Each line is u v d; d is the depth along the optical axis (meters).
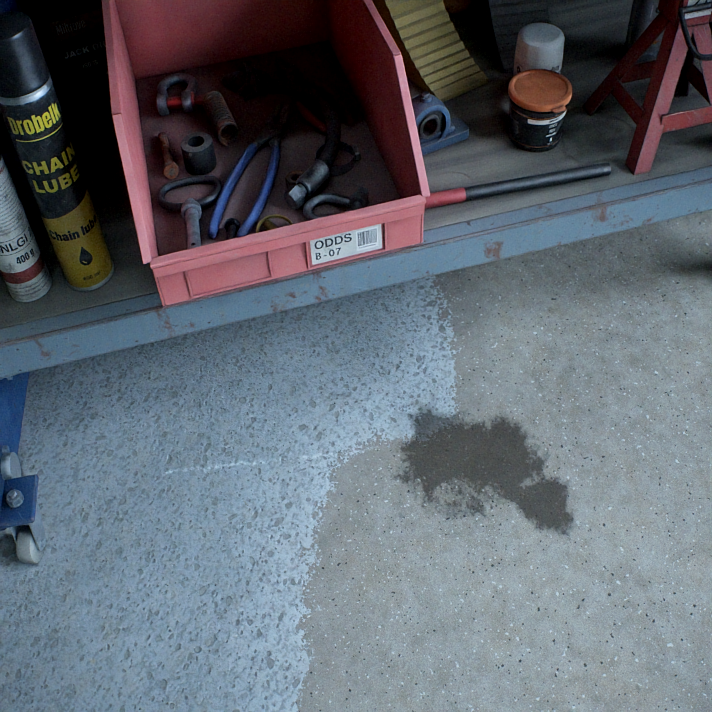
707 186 1.106
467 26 1.396
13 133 0.872
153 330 1.023
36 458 1.145
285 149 1.054
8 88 0.830
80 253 0.987
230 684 0.930
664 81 1.072
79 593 1.011
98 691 0.933
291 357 1.239
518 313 1.272
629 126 1.189
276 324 1.284
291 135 1.073
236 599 0.996
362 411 1.167
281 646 0.955
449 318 1.273
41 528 1.030
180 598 1.000
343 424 1.154
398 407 1.168
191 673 0.941
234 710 0.911
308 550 1.033
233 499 1.086
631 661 0.922
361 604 0.983
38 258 1.002
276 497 1.084
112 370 1.242
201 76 1.179
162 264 0.834
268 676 0.934
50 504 1.096
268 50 1.208
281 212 0.974
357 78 1.079
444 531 1.039
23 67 0.822
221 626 0.975
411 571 1.007
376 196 0.983
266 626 0.972
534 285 1.308
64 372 1.244
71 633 0.979
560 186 1.110
